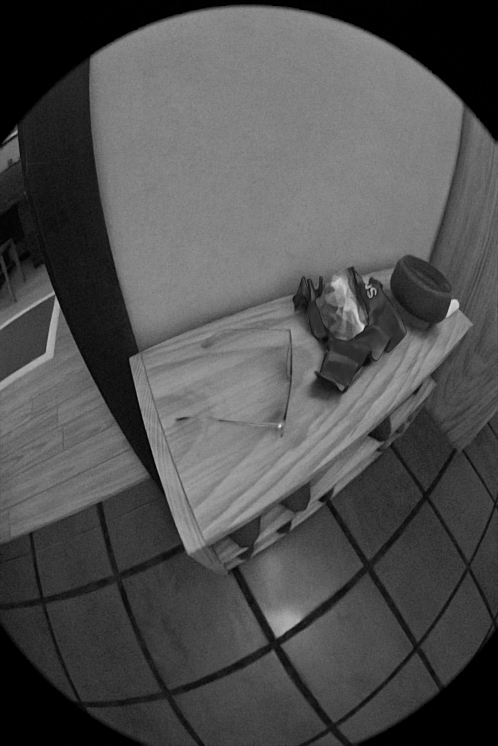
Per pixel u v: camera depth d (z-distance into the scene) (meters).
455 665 0.322
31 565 0.518
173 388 0.340
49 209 0.178
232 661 0.473
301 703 0.384
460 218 0.552
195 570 0.626
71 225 0.208
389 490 0.774
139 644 0.471
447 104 0.277
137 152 0.208
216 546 0.416
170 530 0.689
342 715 0.336
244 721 0.349
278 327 0.422
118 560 0.611
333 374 0.354
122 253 0.281
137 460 0.814
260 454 0.290
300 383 0.353
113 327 0.324
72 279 0.247
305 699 0.393
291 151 0.298
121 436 0.863
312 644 0.501
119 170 0.211
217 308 0.428
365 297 0.389
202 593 0.588
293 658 0.478
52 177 0.158
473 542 0.606
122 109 0.161
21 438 0.798
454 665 0.325
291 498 0.432
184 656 0.470
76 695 0.282
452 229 0.602
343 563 0.641
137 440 0.502
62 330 1.217
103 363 0.349
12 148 1.082
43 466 0.747
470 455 0.834
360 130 0.306
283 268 0.447
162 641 0.488
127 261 0.291
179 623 0.528
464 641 0.373
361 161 0.356
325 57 0.188
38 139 0.116
